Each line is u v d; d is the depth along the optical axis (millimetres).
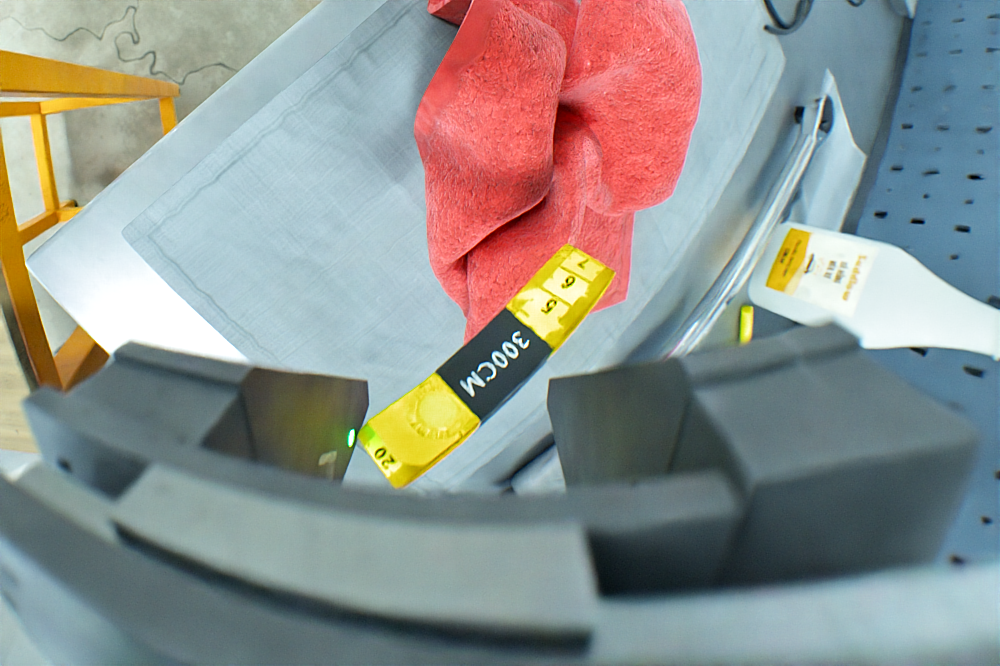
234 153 200
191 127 201
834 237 162
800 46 229
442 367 102
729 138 218
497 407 88
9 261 246
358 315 201
